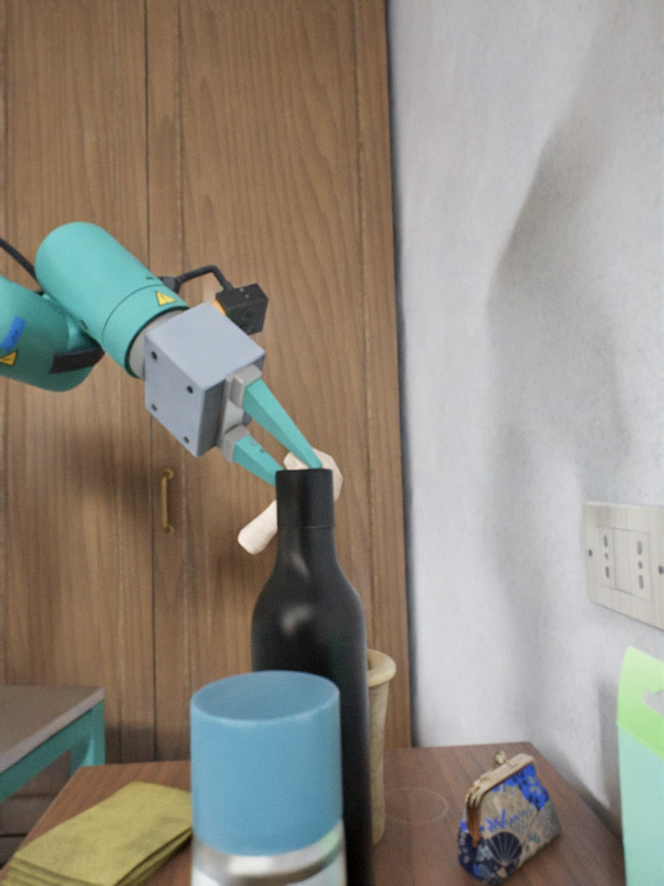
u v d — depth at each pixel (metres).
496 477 0.733
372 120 1.297
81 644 1.202
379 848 0.441
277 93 1.289
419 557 1.204
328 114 1.293
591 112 0.484
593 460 0.495
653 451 0.412
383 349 1.270
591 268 0.490
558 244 0.549
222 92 1.282
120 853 0.415
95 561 1.213
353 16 1.313
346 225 1.284
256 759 0.188
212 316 0.481
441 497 1.011
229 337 0.472
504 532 0.710
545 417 0.587
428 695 1.153
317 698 0.207
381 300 1.276
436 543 1.055
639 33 0.416
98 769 0.578
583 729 0.525
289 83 1.292
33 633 1.198
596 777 0.504
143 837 0.432
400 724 1.229
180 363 0.447
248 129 1.281
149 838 0.431
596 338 0.485
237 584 1.227
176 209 1.261
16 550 1.210
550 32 0.554
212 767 0.192
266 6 1.302
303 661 0.340
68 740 0.742
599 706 0.496
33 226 1.243
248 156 1.278
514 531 0.678
